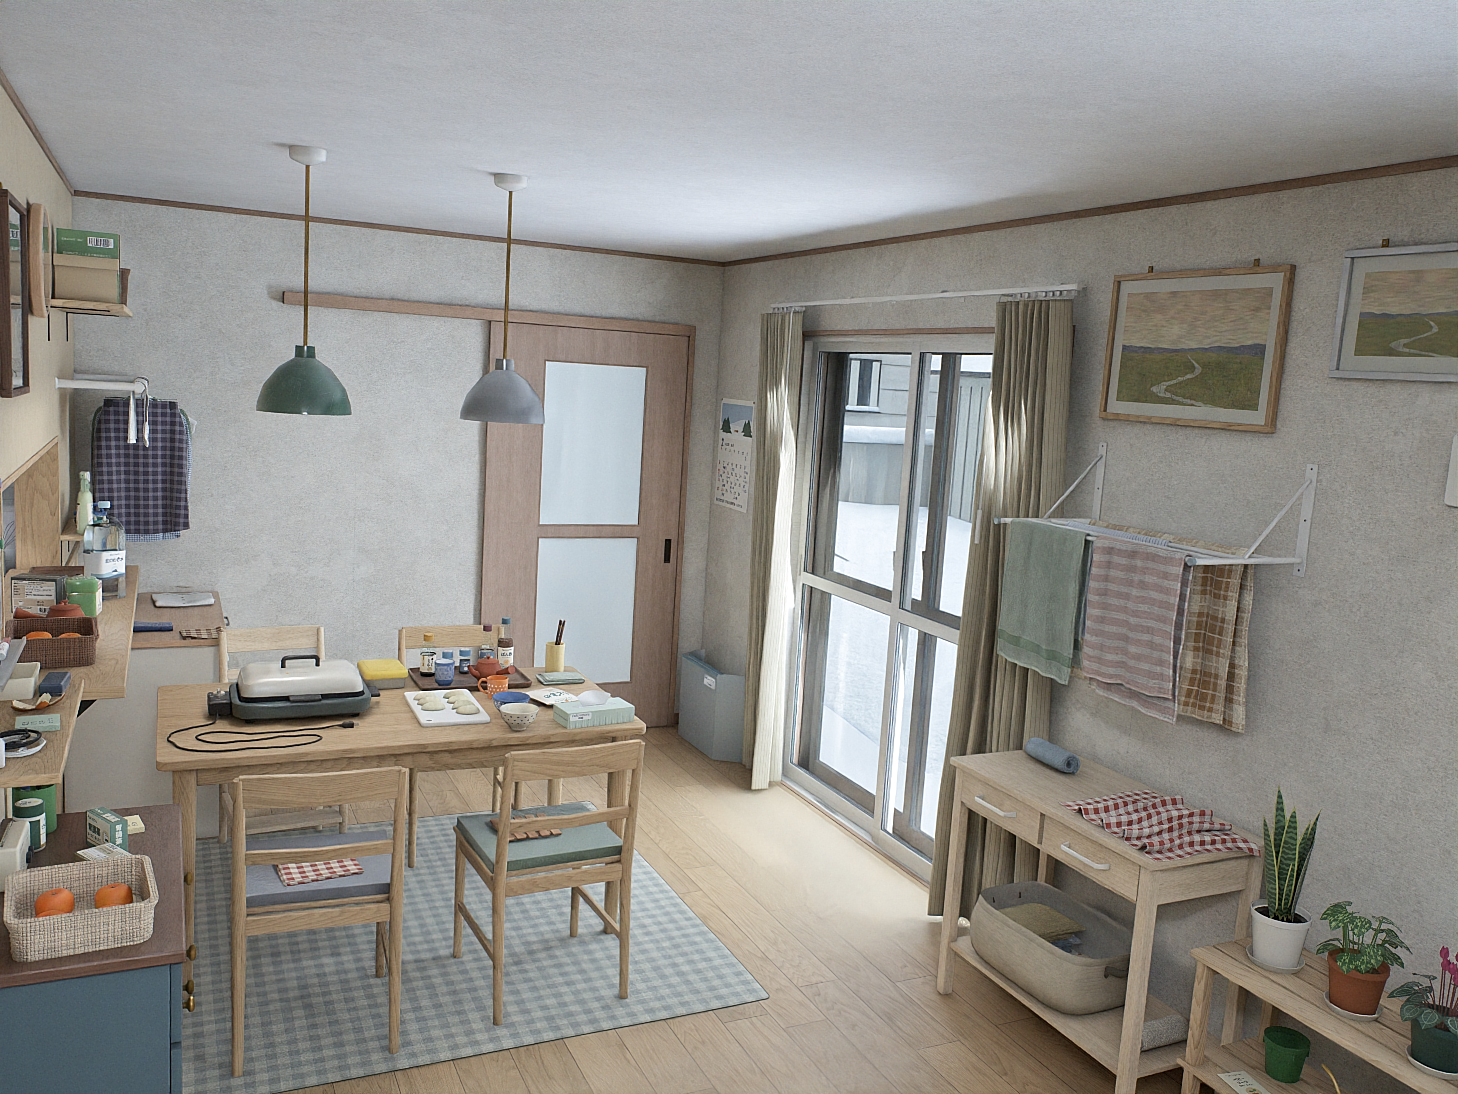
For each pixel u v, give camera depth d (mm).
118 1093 2054
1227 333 3146
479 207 4496
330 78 2547
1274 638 3029
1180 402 3293
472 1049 3169
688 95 2494
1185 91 2213
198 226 4962
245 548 5231
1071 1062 3298
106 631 3276
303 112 2926
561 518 5805
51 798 2497
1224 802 3174
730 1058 3212
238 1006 2973
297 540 5320
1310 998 2674
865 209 3927
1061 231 3745
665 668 6157
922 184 3385
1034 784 3351
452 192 4144
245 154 3615
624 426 5874
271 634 4396
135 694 4257
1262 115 2355
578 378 5736
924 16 1870
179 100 2877
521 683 4095
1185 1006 3298
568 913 3997
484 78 2459
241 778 2863
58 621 3074
